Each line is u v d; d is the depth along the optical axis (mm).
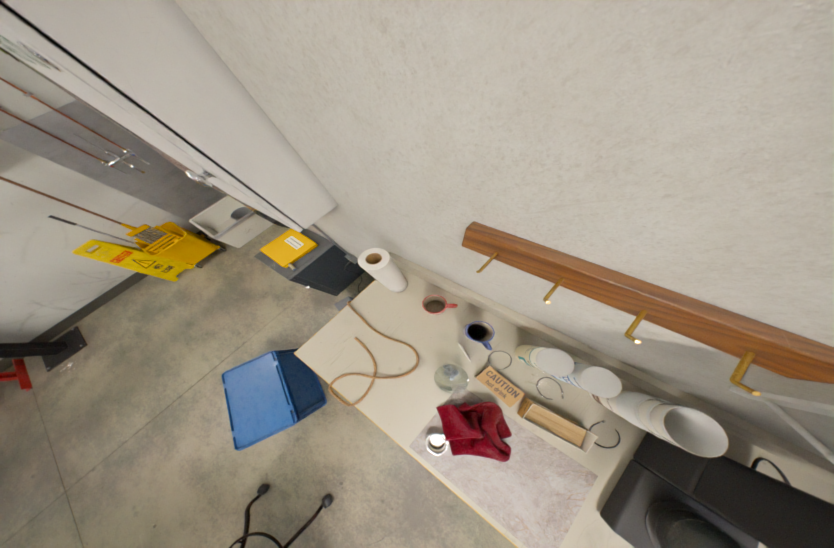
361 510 1110
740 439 448
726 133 95
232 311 1803
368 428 1275
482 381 547
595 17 86
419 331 648
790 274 133
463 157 185
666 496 397
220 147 288
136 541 1179
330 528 1095
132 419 1495
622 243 179
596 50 93
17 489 1387
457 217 280
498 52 111
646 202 139
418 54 131
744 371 187
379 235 576
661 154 113
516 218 220
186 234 1809
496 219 240
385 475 1163
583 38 92
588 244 200
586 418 498
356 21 133
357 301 725
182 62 222
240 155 310
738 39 74
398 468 1169
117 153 1516
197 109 251
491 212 233
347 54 155
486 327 585
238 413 1131
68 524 1259
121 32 189
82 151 1393
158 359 1688
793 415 285
